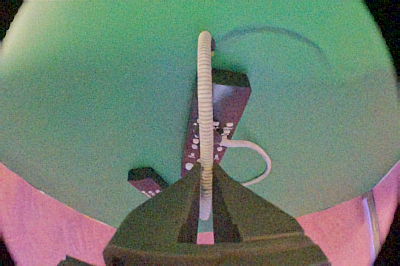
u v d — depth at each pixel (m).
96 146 0.268
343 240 0.551
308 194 0.461
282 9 0.116
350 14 0.100
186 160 0.251
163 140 0.255
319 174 0.356
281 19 0.123
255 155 0.286
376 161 0.332
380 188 0.487
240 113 0.182
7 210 0.342
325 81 0.167
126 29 0.134
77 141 0.258
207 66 0.094
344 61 0.142
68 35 0.128
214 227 0.099
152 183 0.313
